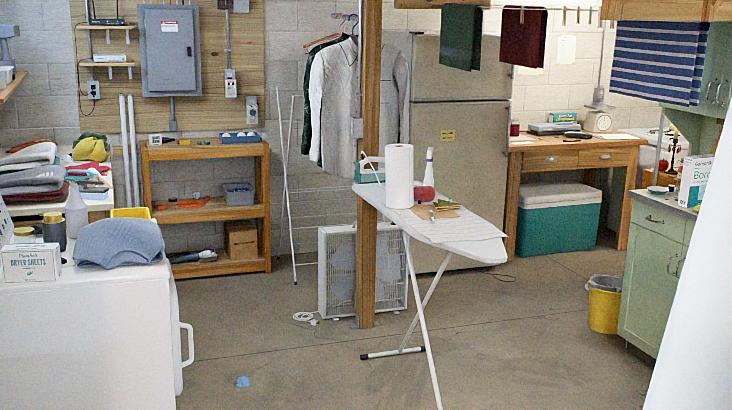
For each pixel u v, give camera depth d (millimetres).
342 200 5544
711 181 79
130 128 4863
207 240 5293
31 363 2494
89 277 2506
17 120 4695
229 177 5225
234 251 5055
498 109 4930
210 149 4789
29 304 2441
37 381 2517
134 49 4785
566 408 3505
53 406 2557
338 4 5147
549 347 4118
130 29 4746
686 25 2984
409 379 3744
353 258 4353
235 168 5221
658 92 3162
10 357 2467
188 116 5004
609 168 6239
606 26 5870
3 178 3536
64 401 2565
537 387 3690
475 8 3922
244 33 4978
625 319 4004
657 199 3694
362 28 3886
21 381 2500
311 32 5139
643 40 3227
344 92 4070
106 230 2706
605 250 5743
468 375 3795
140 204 5076
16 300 2425
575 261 5487
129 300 2545
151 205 4762
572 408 3506
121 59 4612
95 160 4205
